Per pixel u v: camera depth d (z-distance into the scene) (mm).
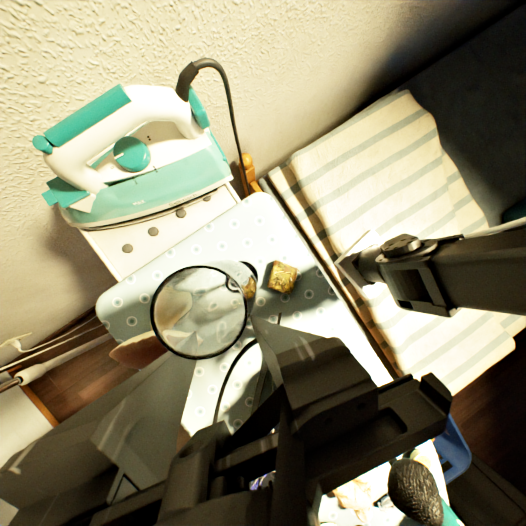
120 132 186
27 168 296
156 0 225
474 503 1079
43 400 1113
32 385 1106
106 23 218
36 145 169
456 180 721
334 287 779
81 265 627
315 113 677
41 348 1104
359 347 328
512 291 119
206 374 309
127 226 314
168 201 284
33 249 445
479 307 141
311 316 320
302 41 391
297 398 57
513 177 827
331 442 64
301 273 317
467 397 1325
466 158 809
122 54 248
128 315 297
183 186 268
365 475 294
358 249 305
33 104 239
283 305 316
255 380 316
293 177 717
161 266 299
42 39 201
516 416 1360
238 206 307
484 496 1078
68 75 235
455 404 1320
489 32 800
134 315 298
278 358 66
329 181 659
